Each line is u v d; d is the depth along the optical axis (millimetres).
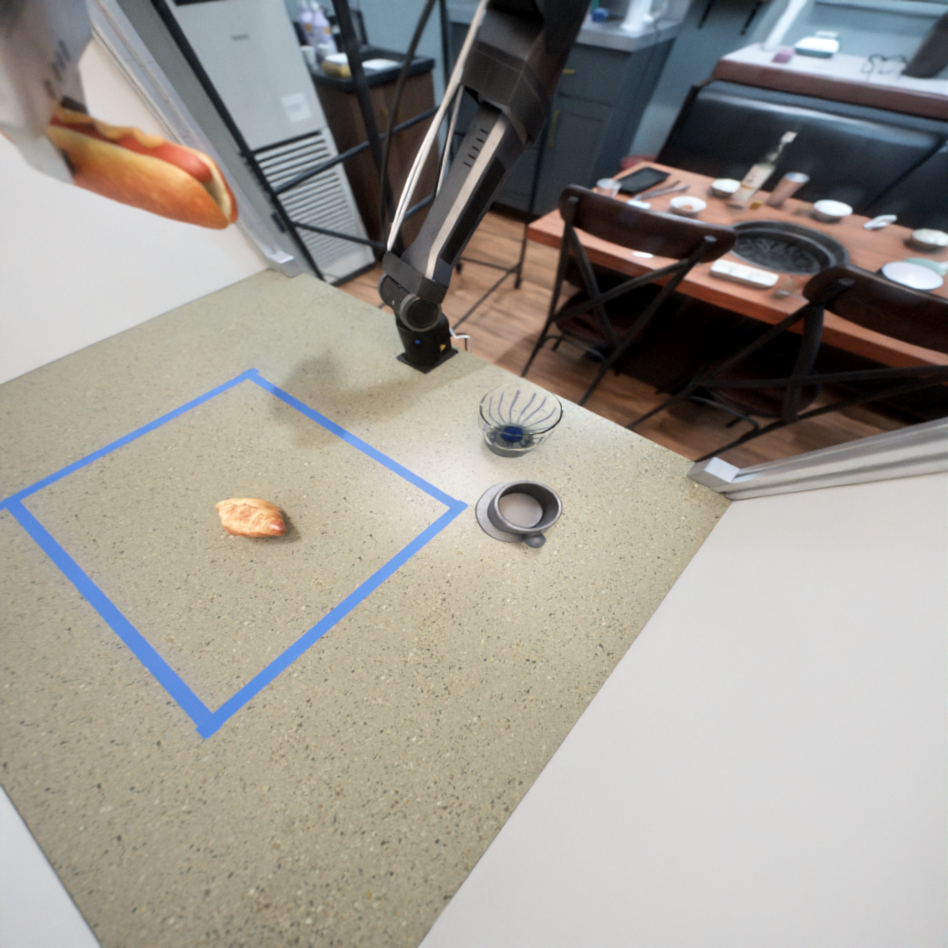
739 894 133
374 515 373
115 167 176
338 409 444
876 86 1045
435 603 330
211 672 300
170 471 397
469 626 320
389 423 434
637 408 1458
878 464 242
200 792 262
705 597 288
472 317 1736
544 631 319
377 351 497
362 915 232
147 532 361
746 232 906
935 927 98
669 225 612
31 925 216
